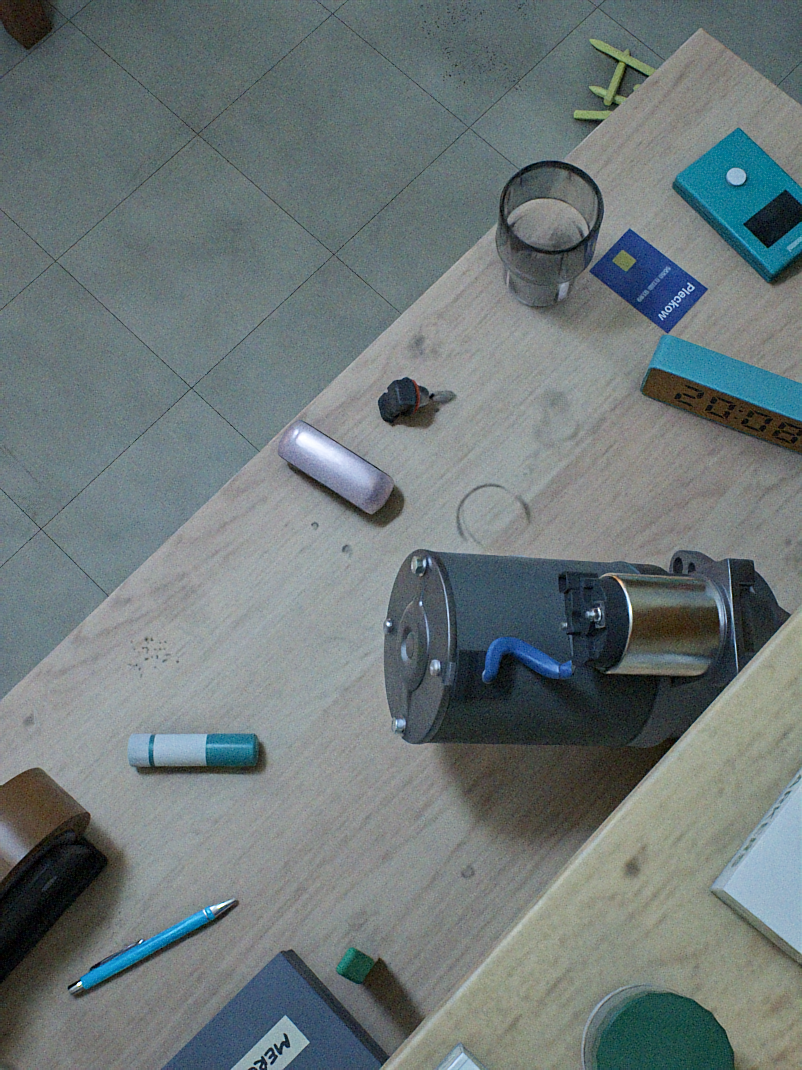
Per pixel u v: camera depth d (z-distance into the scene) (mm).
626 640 826
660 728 931
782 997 548
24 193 2146
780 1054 542
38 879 940
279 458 1117
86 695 1068
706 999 548
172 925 1021
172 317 2086
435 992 1006
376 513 1104
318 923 1020
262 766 1051
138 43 2215
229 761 1032
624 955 553
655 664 840
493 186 2138
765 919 527
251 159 2156
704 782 571
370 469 1071
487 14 2221
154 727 1060
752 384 1062
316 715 1061
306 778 1048
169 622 1082
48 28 2213
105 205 2139
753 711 579
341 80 2192
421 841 1035
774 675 583
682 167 1183
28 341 2079
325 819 1040
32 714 1064
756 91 1202
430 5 2227
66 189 2147
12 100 2191
